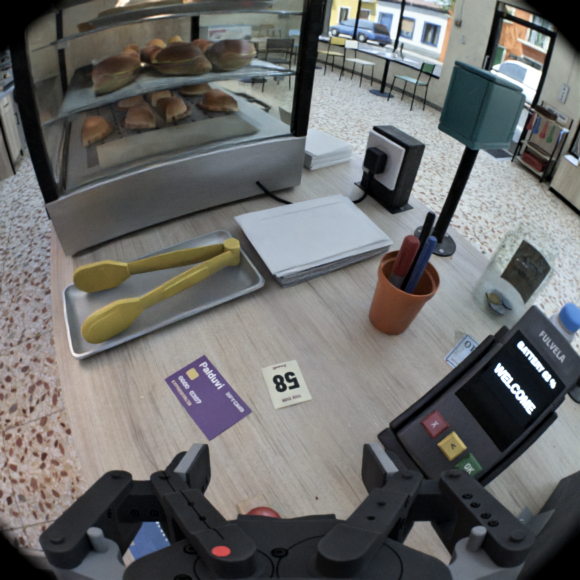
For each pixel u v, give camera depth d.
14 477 0.845
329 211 0.518
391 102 4.401
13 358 1.205
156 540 0.213
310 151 0.646
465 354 0.389
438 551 0.228
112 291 0.409
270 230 0.473
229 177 0.504
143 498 0.099
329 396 0.344
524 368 0.204
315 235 0.474
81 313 0.380
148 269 0.414
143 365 0.346
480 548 0.063
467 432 0.209
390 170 0.535
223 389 0.338
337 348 0.386
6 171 2.313
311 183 0.625
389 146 0.514
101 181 0.394
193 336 0.379
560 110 2.755
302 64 0.417
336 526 0.071
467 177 0.433
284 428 0.317
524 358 0.206
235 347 0.375
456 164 3.017
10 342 1.258
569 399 0.343
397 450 0.232
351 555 0.058
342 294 0.442
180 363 0.354
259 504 0.249
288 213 0.504
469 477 0.099
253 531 0.079
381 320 0.390
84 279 0.379
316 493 0.274
